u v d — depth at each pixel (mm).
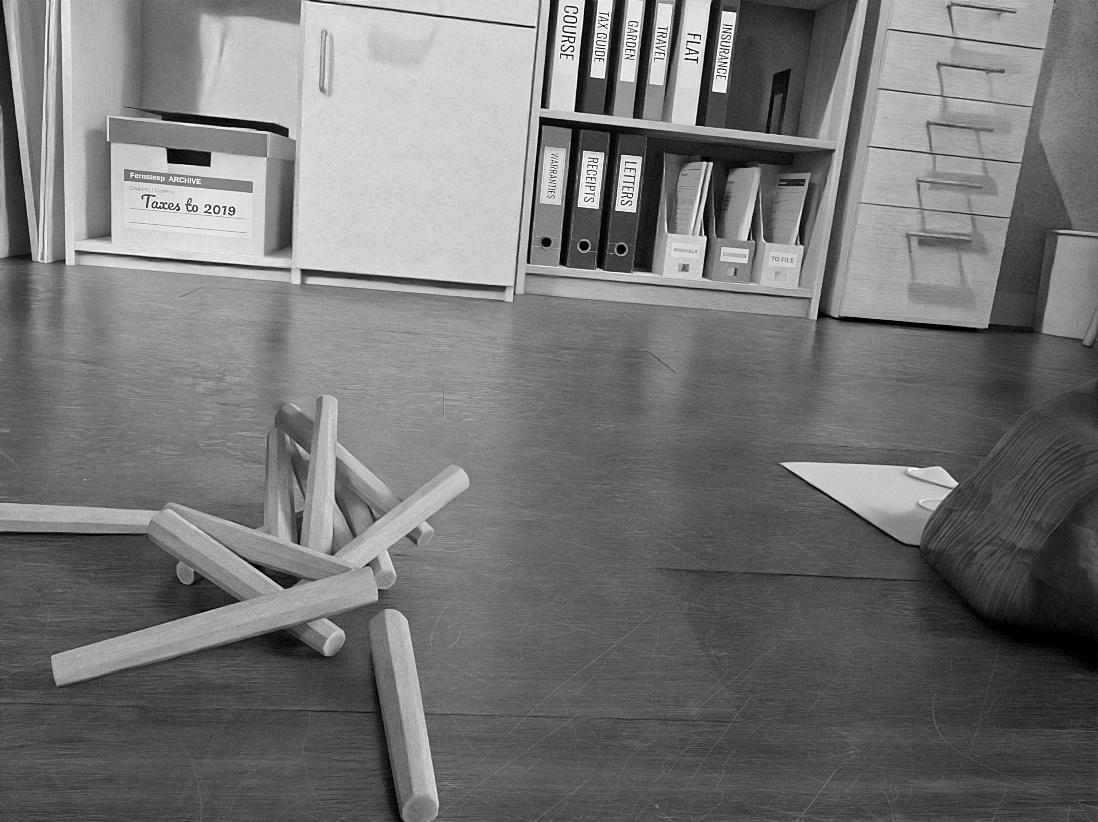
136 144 1956
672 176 2518
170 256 1988
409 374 1198
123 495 675
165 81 2329
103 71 2059
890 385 1482
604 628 541
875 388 1441
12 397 905
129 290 1688
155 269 2019
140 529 600
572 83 2189
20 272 1782
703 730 445
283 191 2242
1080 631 567
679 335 1820
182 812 354
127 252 1976
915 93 2288
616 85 2205
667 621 558
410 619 528
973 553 641
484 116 1975
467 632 519
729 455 955
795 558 683
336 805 366
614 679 484
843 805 398
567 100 2197
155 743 394
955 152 2319
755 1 2433
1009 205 2366
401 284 2086
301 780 379
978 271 2398
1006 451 681
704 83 2276
